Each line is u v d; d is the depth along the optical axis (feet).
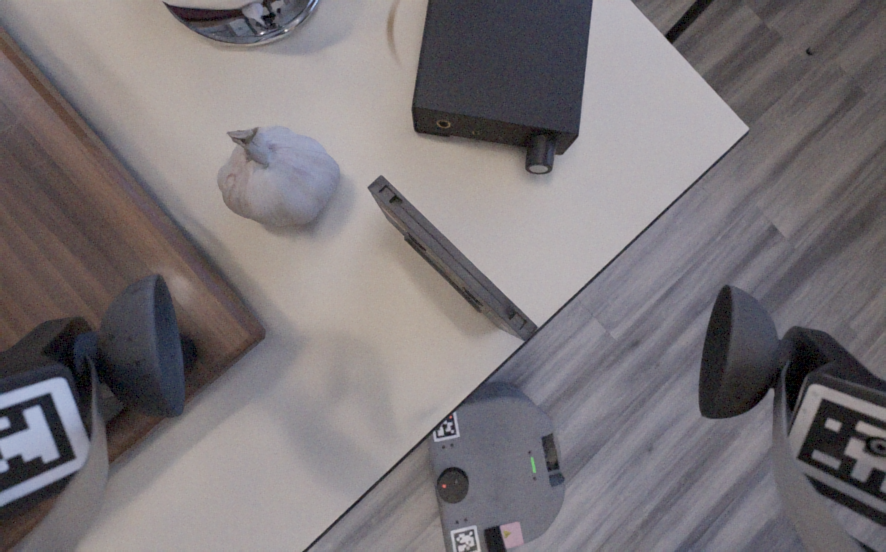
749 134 3.467
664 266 3.282
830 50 3.618
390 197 0.480
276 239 0.667
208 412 0.631
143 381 0.248
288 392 0.643
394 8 0.722
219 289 0.534
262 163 0.528
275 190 0.538
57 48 0.671
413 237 0.540
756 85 3.522
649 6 3.519
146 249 0.524
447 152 0.705
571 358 3.143
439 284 0.680
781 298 3.334
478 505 2.473
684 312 3.254
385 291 0.672
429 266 0.682
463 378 0.667
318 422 0.642
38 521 0.488
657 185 0.730
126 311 0.253
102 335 0.252
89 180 0.527
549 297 0.693
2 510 0.180
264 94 0.690
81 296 0.512
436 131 0.686
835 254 3.414
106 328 0.252
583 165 0.723
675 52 0.761
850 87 3.595
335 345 0.657
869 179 3.514
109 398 0.445
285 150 0.545
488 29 0.629
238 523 0.618
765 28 3.588
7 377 0.183
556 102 0.625
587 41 0.643
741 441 3.181
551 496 2.513
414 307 0.673
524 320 0.483
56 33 0.673
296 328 0.654
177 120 0.674
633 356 3.183
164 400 0.260
